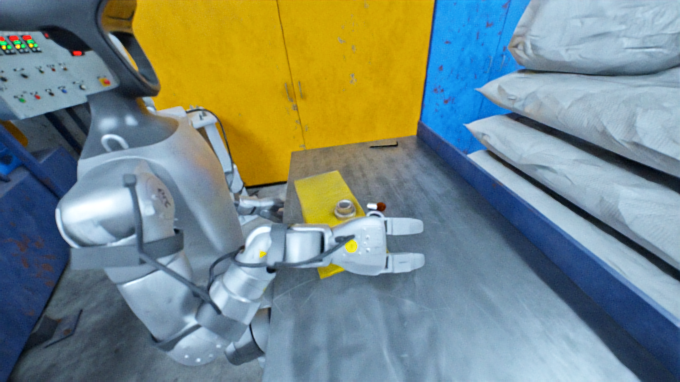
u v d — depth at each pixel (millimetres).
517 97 615
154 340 269
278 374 299
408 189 603
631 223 407
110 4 236
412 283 386
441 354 301
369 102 1818
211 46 1478
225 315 271
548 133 588
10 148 1399
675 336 255
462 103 1917
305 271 425
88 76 1703
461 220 494
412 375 286
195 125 1309
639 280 417
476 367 286
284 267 289
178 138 331
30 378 1046
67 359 1100
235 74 1589
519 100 610
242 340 470
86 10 218
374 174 679
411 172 669
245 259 285
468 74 1782
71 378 1033
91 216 211
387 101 1831
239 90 1652
